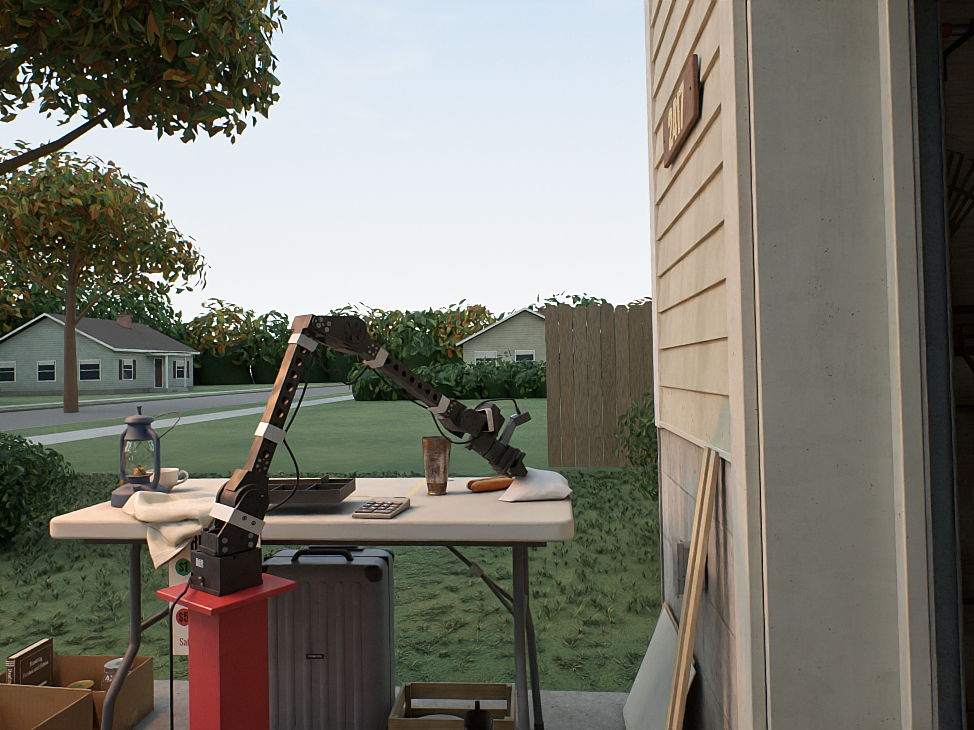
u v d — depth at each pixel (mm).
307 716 1880
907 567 1057
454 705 2178
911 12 1075
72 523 1572
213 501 1685
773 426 1111
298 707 1886
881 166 1102
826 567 1098
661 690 1841
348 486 1653
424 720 1839
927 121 1176
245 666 1221
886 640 1087
